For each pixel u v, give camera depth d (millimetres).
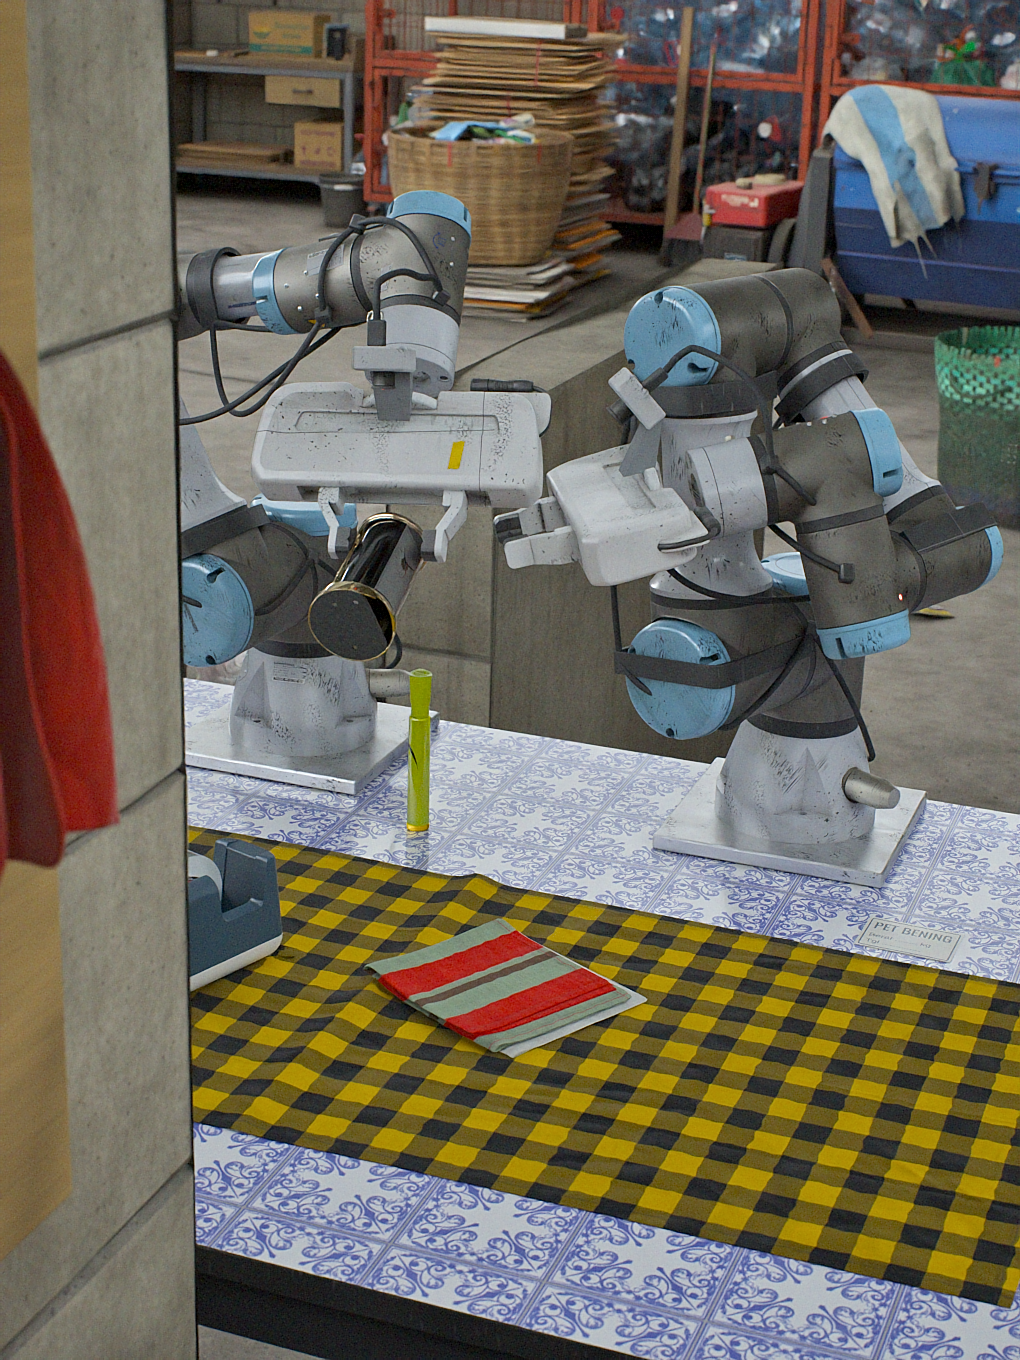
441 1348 1185
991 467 6018
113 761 711
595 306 3432
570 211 9483
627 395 1474
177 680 1019
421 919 1597
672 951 1566
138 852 1008
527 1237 1227
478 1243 1220
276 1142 1312
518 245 8713
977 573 1590
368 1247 1213
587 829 1768
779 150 10306
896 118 8309
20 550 661
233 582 1709
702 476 1490
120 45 892
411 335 1540
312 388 1540
